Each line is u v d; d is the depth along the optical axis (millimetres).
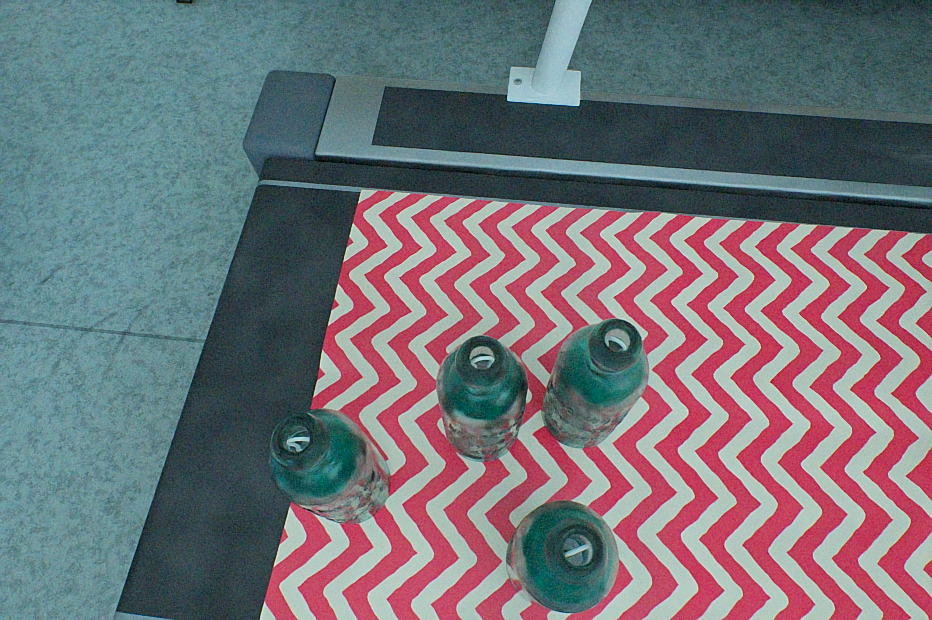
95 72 929
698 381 509
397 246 579
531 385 512
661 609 434
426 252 575
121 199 820
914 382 506
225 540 465
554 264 566
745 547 453
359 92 663
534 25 955
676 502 466
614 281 555
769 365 516
